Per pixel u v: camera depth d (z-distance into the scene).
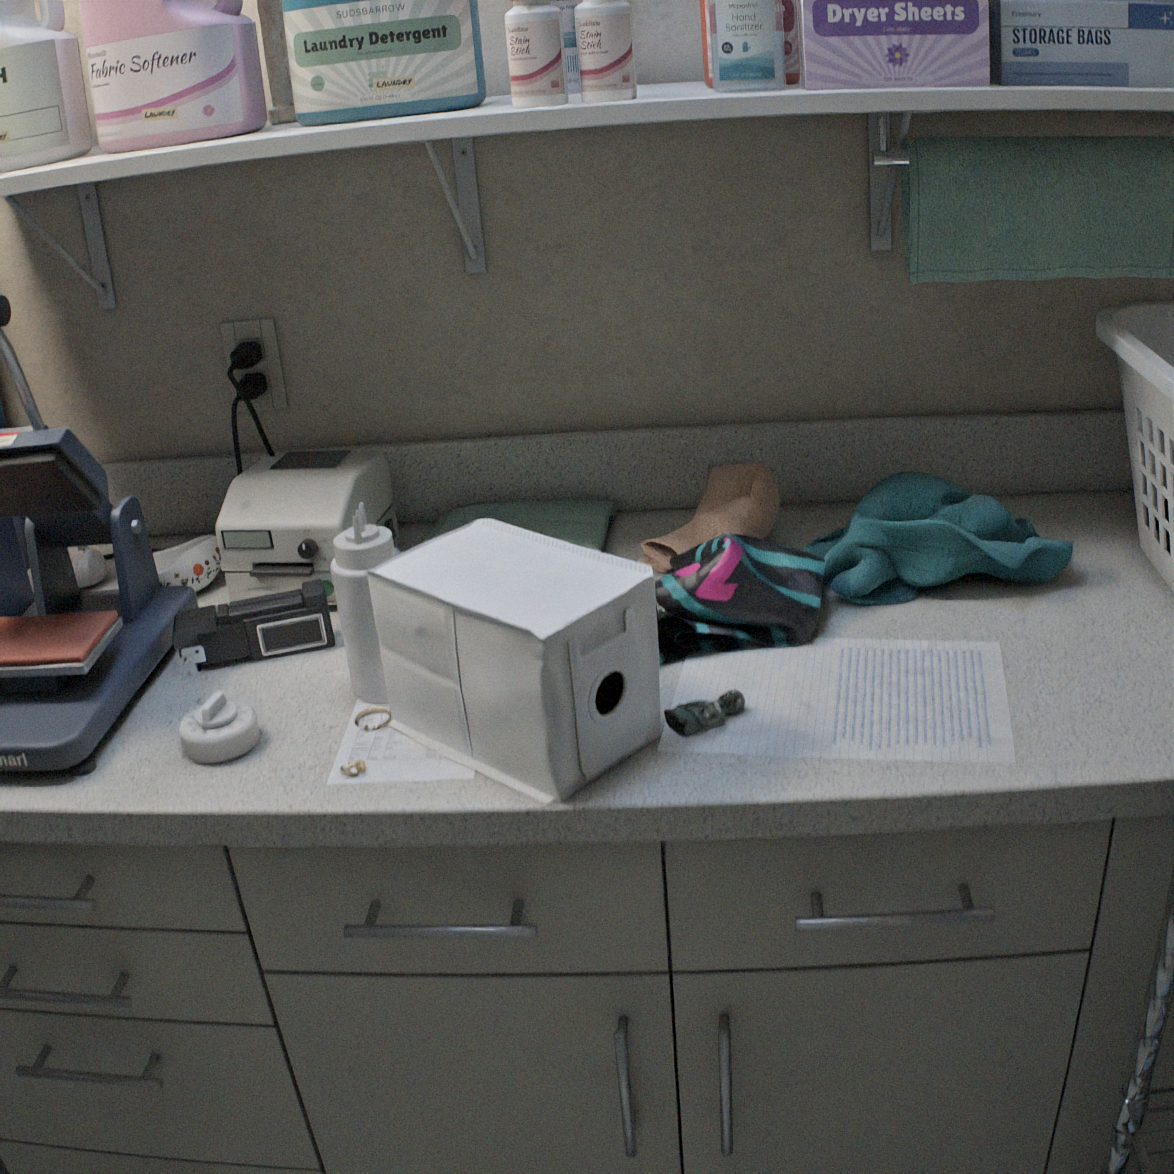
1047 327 1.437
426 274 1.459
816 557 1.249
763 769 1.020
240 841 1.032
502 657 0.974
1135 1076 1.037
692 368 1.488
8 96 1.161
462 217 1.423
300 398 1.533
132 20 1.120
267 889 1.097
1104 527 1.400
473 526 1.144
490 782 1.033
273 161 1.411
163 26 1.119
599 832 1.003
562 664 0.958
